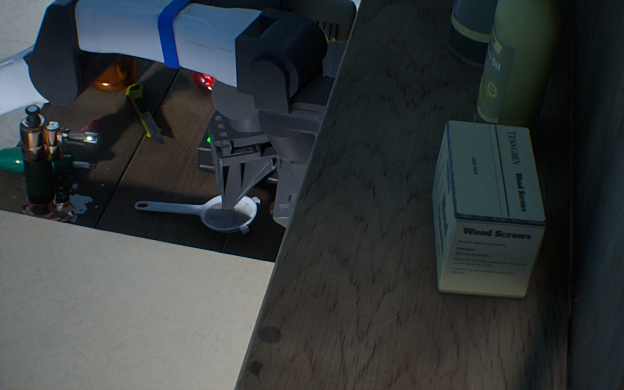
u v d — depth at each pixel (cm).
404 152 69.5
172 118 148.3
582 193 65.8
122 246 118.9
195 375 105.7
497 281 59.0
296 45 96.9
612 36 64.7
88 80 108.8
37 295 112.0
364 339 56.8
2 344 106.3
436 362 56.0
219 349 108.6
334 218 64.0
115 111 148.3
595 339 52.3
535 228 56.4
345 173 67.4
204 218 130.9
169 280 115.5
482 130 61.9
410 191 66.6
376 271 60.9
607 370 47.8
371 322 57.8
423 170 68.3
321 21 127.3
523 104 66.6
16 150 134.4
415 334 57.4
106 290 113.5
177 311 112.1
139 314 111.3
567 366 58.9
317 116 100.1
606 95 63.2
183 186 137.4
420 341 57.0
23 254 116.4
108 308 111.5
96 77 110.5
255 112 114.2
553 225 65.2
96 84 151.2
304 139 101.8
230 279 116.4
